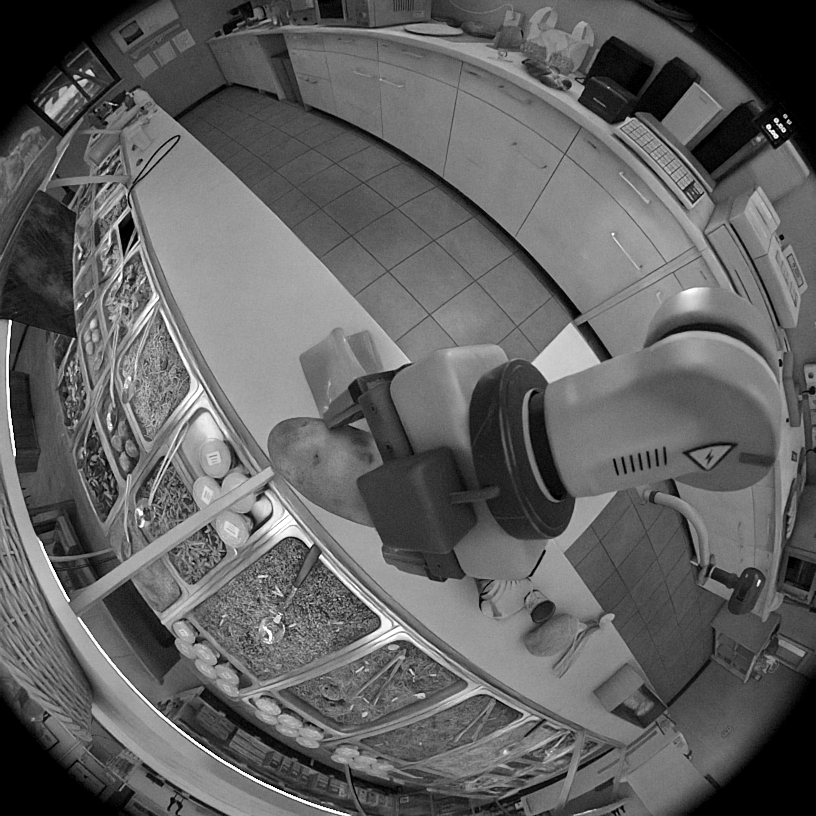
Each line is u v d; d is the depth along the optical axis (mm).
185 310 445
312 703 520
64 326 222
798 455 367
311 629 494
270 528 513
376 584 430
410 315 1278
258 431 438
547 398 82
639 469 59
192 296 447
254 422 439
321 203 1301
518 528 79
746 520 615
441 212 1302
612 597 1230
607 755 585
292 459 175
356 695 502
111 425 537
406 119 950
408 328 1276
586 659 423
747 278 308
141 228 461
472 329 1278
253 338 444
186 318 445
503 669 423
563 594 431
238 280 448
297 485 179
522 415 86
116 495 530
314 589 504
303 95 1147
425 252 1291
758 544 520
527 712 491
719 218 309
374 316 1277
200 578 523
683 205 388
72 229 253
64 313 226
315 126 1334
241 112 1355
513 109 565
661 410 51
